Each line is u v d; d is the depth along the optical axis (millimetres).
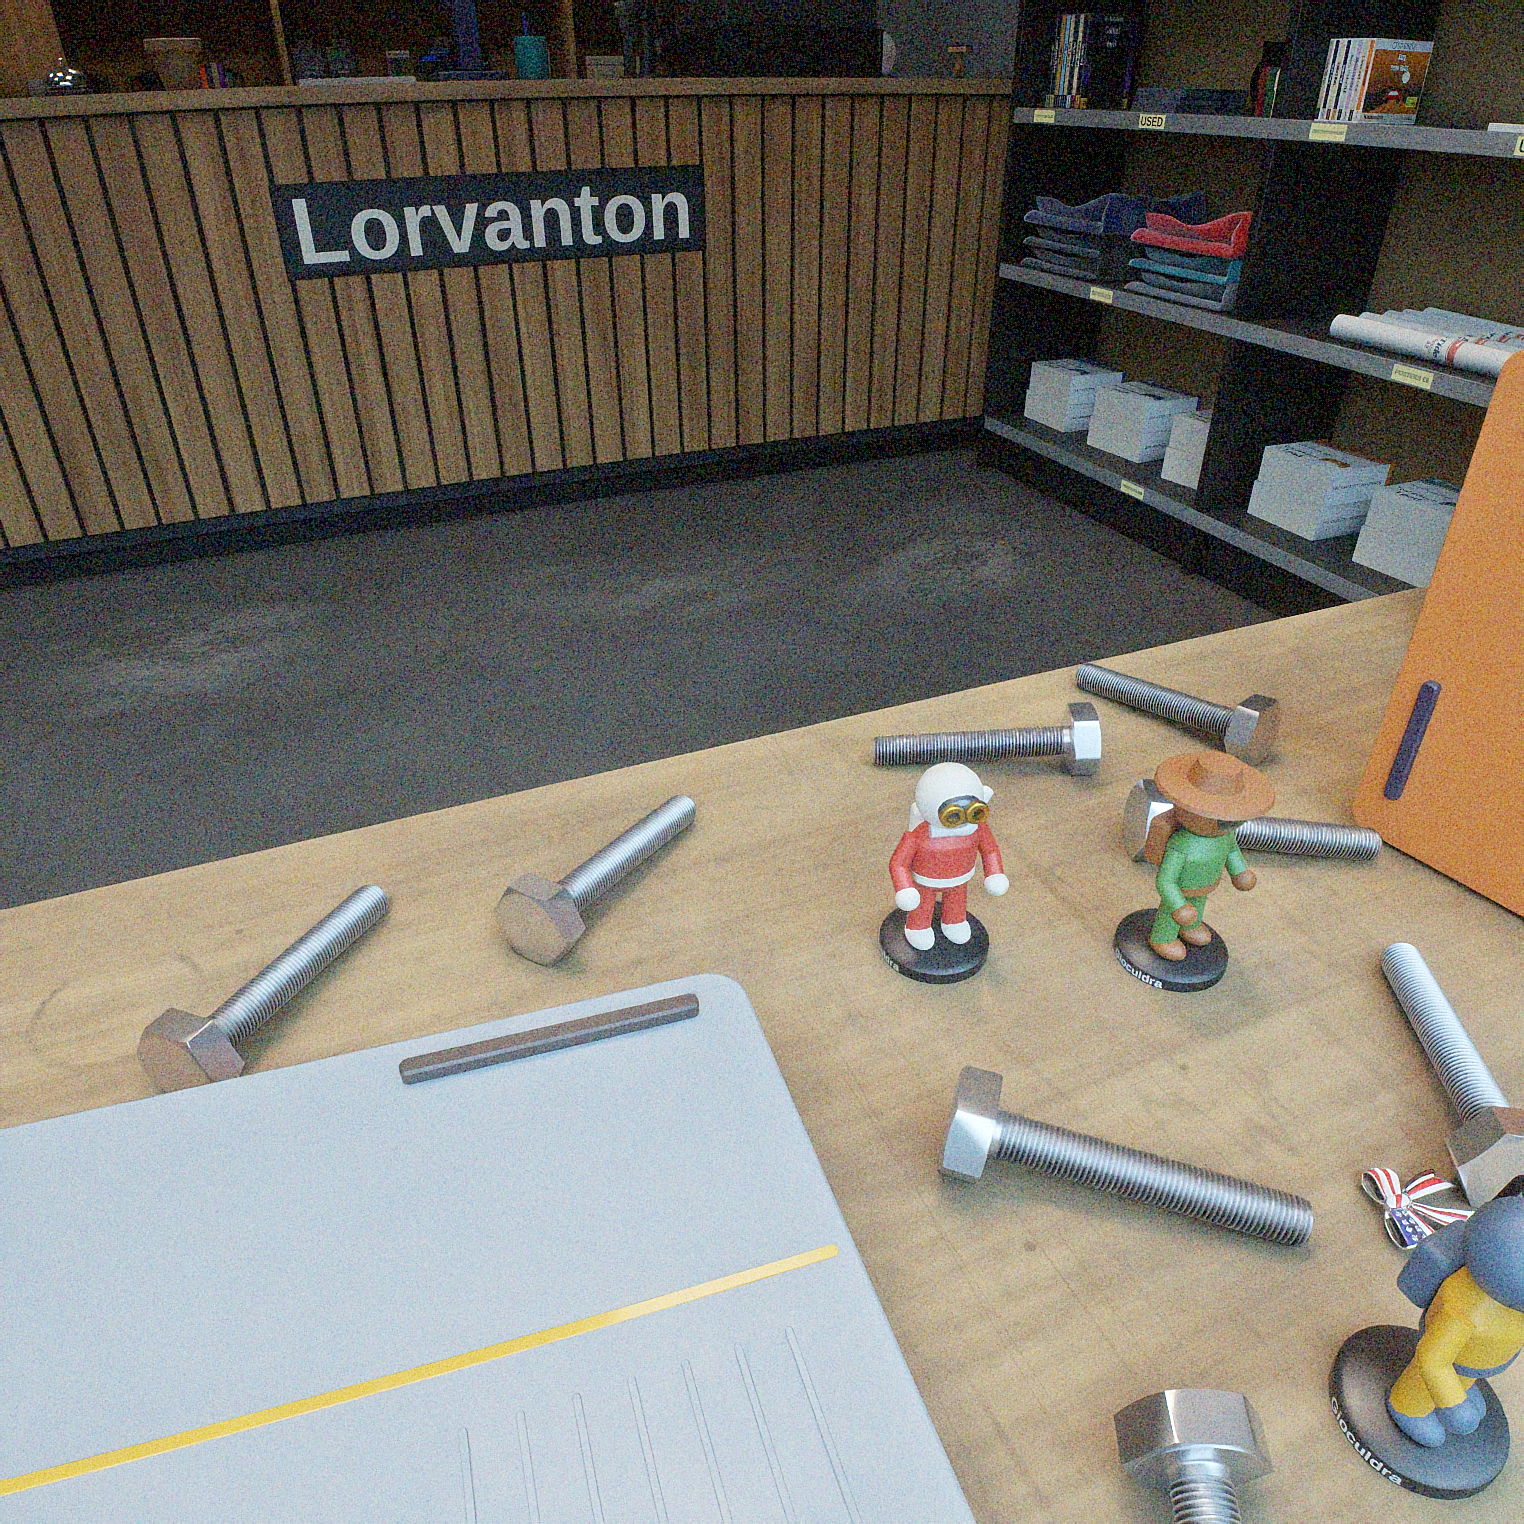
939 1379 336
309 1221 322
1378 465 2015
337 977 490
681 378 2578
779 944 508
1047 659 1937
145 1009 472
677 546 2409
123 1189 331
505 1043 376
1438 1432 304
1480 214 1835
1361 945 504
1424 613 512
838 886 544
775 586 2217
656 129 2277
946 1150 380
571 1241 317
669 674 1894
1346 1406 319
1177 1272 365
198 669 1923
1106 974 490
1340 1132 414
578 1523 253
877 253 2615
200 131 1962
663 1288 305
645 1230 321
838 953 503
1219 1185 373
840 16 2456
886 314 2703
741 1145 347
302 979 471
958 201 2632
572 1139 349
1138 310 2668
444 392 2378
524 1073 372
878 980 488
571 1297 302
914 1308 356
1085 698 707
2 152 1867
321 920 497
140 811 1546
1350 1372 327
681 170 2338
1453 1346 279
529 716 1773
